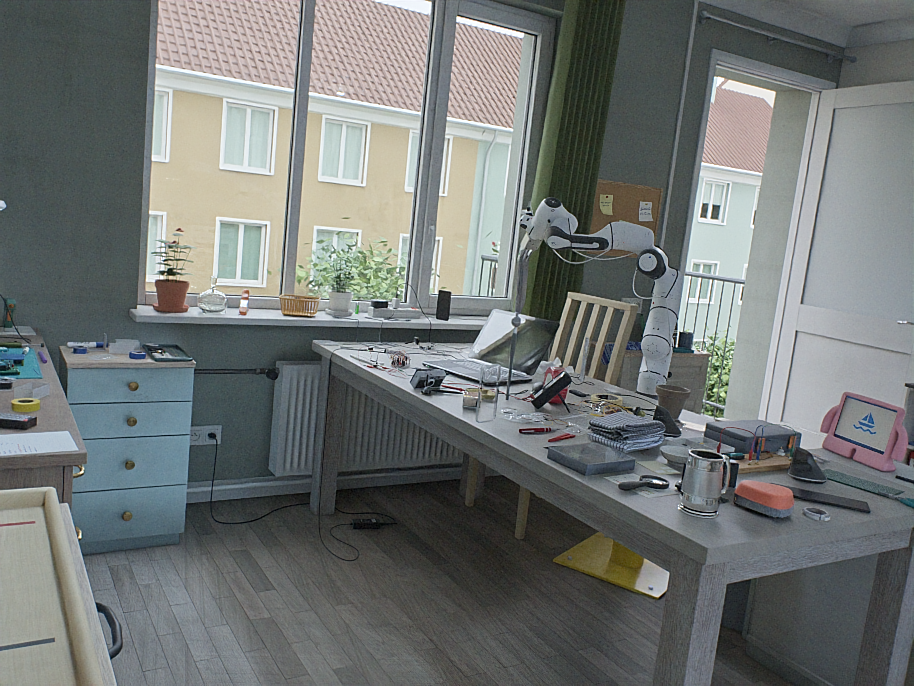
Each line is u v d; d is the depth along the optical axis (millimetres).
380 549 3230
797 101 5331
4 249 2985
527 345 3173
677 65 4456
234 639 2467
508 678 2413
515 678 2417
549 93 4202
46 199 3024
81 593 870
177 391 2938
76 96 3013
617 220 4428
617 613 2899
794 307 5234
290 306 3499
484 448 2379
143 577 2795
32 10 2896
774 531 1728
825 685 2434
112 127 3092
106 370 2802
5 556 917
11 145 2937
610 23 4002
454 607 2814
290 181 3628
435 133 3900
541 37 4104
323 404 3445
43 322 3094
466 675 2405
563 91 3926
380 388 2993
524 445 2190
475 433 2335
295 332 3613
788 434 2406
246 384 3542
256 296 3651
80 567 928
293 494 3728
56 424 1907
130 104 3110
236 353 3495
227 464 3565
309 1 3505
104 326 3206
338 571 2995
